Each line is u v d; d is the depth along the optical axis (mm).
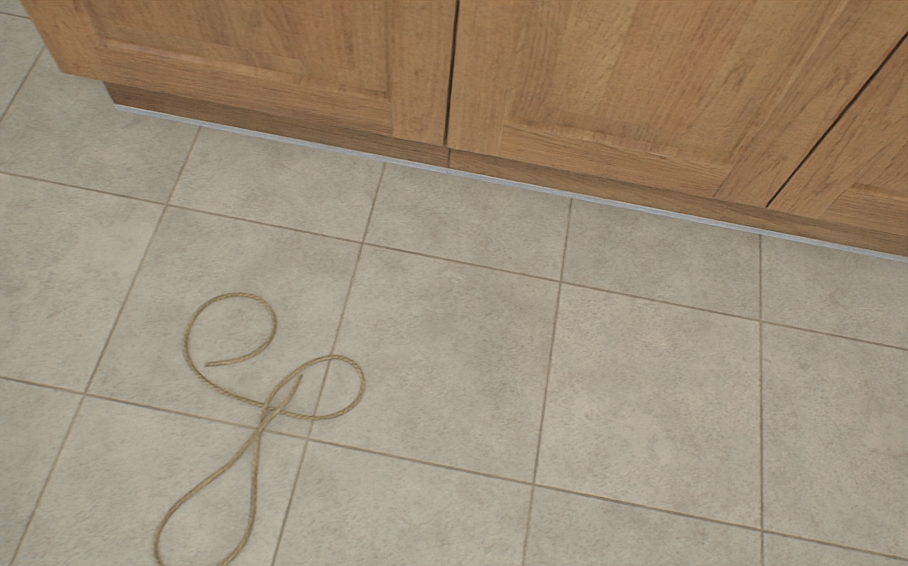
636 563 931
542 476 972
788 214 1113
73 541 897
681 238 1153
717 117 870
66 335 1012
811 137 869
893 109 809
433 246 1115
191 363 1001
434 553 920
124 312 1033
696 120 881
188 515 919
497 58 849
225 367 1008
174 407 979
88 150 1149
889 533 970
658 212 1165
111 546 897
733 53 783
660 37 782
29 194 1107
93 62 990
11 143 1145
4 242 1069
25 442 945
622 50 807
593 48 812
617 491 970
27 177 1120
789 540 957
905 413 1048
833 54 759
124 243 1081
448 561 917
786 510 974
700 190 995
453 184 1168
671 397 1034
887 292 1135
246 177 1147
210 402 985
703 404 1033
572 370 1042
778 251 1155
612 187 1133
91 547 895
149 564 891
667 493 973
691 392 1039
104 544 898
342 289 1073
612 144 946
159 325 1028
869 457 1015
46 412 964
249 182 1143
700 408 1030
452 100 926
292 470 953
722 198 1001
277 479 946
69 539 897
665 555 938
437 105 940
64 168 1131
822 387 1057
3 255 1059
